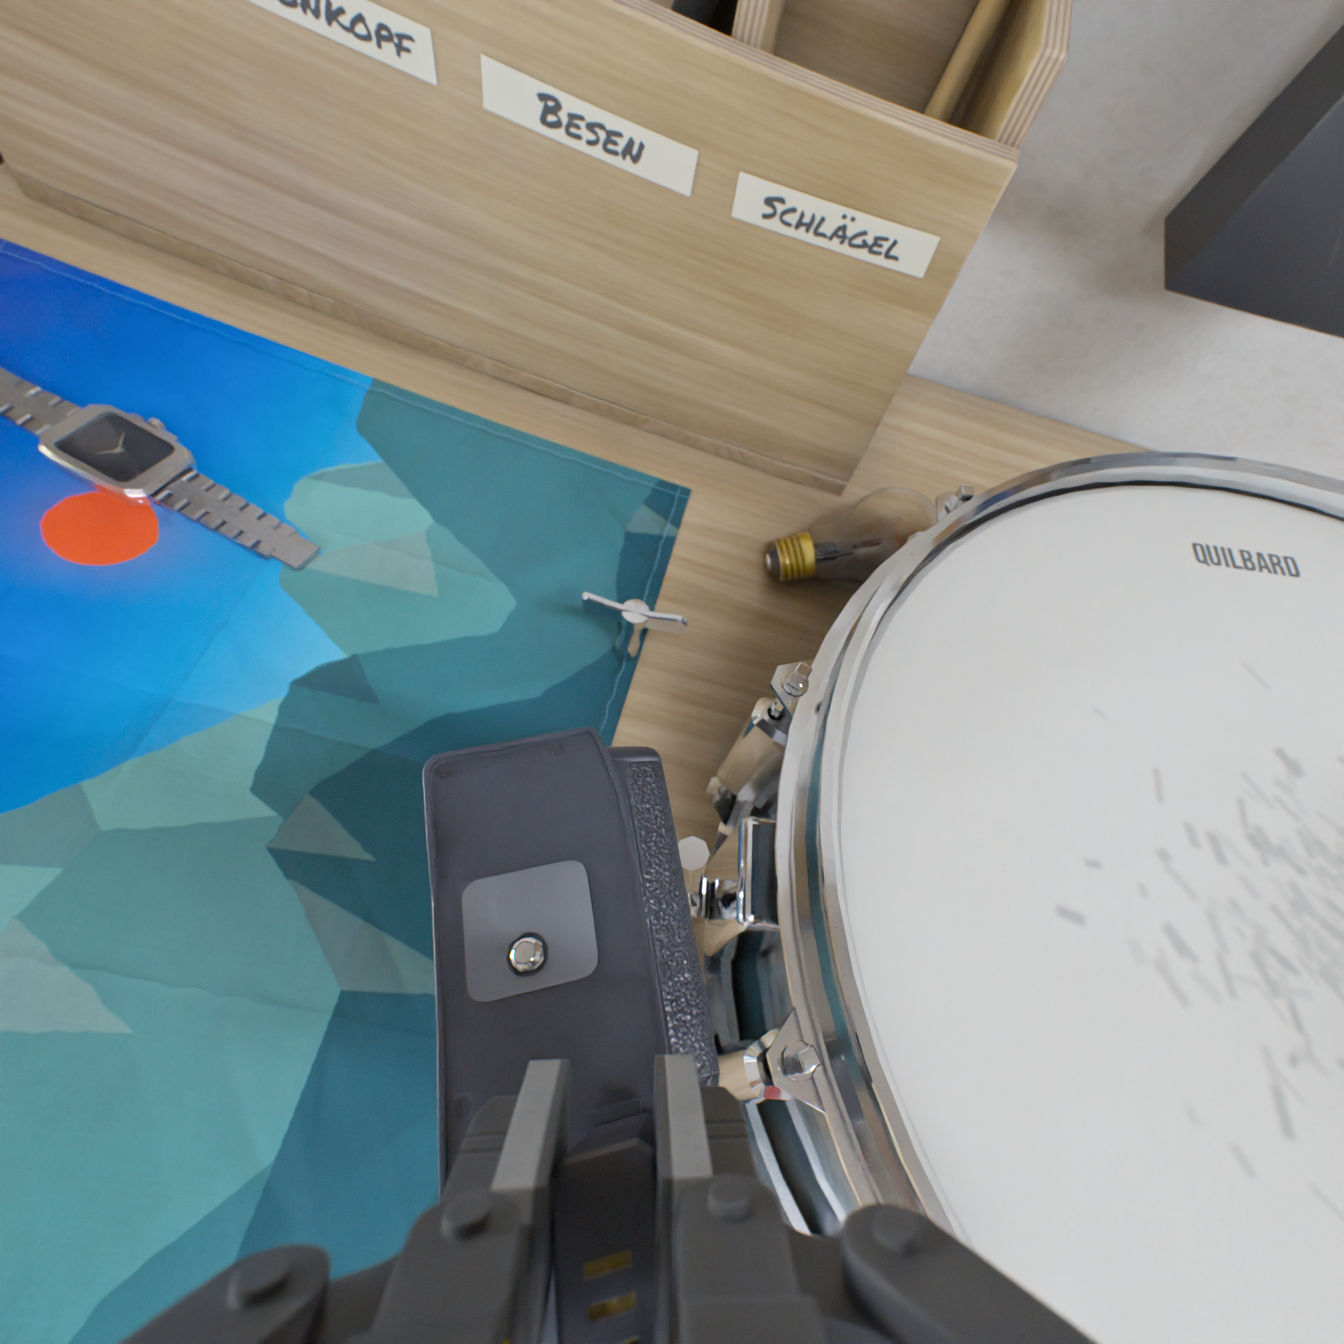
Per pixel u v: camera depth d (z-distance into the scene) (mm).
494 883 188
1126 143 469
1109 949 254
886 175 368
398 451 468
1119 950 254
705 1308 78
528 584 447
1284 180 395
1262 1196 231
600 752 202
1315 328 441
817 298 419
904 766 268
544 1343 157
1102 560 331
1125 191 486
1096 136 468
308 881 355
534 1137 116
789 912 250
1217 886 272
